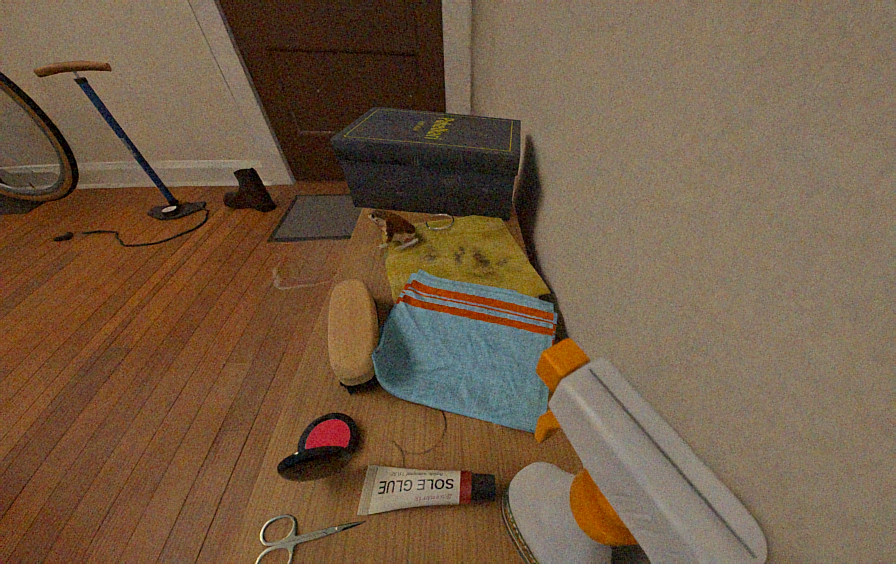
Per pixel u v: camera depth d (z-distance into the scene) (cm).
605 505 10.8
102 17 102.0
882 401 10.4
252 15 108.3
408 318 39.7
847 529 11.4
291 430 29.7
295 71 124.4
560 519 14.8
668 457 8.5
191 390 79.5
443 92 134.8
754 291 15.4
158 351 86.6
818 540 12.4
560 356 10.9
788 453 13.8
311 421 30.4
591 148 34.3
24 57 106.4
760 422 15.2
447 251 50.7
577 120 38.0
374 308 37.6
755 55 14.5
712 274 18.1
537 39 54.9
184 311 97.3
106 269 108.3
